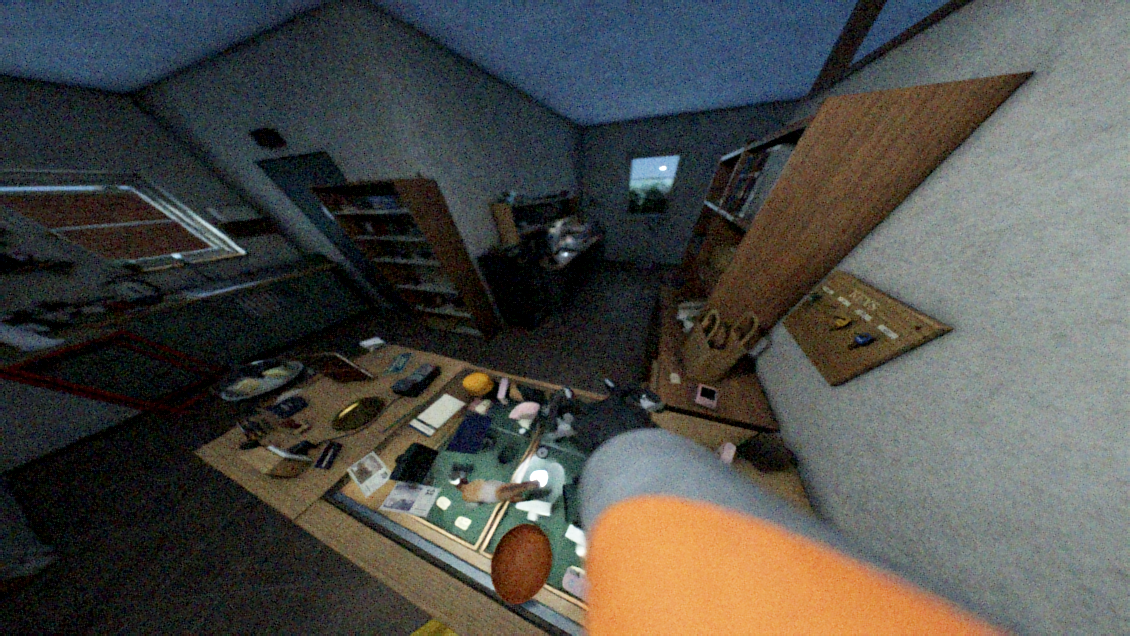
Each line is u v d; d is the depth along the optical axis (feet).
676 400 2.569
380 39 3.436
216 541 3.531
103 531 3.701
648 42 4.463
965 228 1.269
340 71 3.791
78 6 3.063
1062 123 1.034
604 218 13.584
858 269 1.852
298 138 5.017
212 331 6.408
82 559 3.415
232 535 3.586
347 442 2.241
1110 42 0.965
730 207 3.108
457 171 5.201
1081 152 0.966
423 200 4.637
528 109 6.958
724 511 0.260
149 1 3.041
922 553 1.116
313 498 1.835
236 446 2.255
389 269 6.748
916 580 0.196
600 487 0.379
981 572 0.943
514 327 8.614
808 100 3.363
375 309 10.389
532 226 8.245
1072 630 0.750
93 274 5.626
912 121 1.375
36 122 4.800
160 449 4.906
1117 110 0.909
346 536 1.621
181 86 4.906
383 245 6.443
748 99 8.003
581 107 7.984
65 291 5.396
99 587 3.155
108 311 5.496
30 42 3.669
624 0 3.411
